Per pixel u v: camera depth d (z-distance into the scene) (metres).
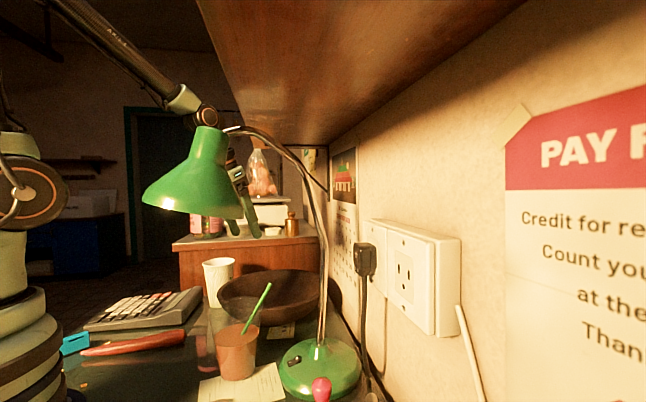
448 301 0.240
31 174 0.271
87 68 3.676
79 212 3.235
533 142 0.172
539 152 0.168
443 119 0.262
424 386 0.309
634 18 0.124
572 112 0.150
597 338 0.141
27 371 0.253
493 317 0.209
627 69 0.127
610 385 0.136
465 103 0.232
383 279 0.330
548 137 0.163
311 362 0.418
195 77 3.954
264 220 1.010
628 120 0.126
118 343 0.495
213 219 0.851
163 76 0.405
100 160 3.528
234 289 0.663
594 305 0.142
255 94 0.335
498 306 0.204
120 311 0.620
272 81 0.295
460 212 0.242
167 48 3.846
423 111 0.295
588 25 0.142
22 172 0.266
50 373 0.278
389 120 0.378
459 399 0.250
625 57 0.128
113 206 3.730
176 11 3.052
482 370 0.222
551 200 0.162
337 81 0.298
